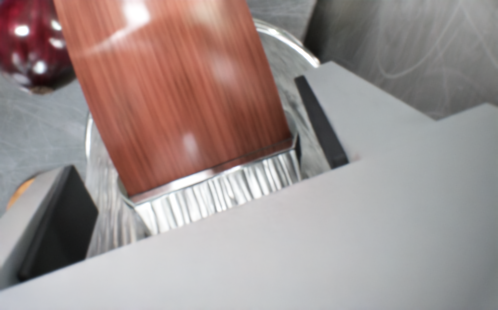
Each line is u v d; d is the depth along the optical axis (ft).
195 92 0.273
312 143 0.376
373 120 0.247
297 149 0.290
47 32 1.087
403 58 1.003
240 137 0.285
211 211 0.303
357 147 0.230
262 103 0.278
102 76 0.270
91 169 0.524
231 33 0.270
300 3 1.294
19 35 1.081
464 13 0.855
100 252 0.372
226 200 0.300
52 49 1.091
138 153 0.280
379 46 1.111
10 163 1.325
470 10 0.842
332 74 0.323
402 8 1.059
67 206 0.333
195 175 0.289
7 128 1.308
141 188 0.289
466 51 0.824
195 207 0.297
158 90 0.272
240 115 0.279
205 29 0.270
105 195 0.430
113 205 0.401
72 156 1.332
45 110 1.306
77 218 0.340
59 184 0.345
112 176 0.440
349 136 0.242
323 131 0.275
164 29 0.270
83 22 0.273
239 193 0.298
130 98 0.272
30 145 1.320
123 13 0.272
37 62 1.090
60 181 0.348
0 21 1.103
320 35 1.469
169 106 0.274
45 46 1.086
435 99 0.870
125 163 0.281
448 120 0.203
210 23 0.270
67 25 0.273
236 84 0.274
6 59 1.096
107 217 0.397
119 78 0.270
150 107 0.273
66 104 1.306
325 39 1.424
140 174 0.285
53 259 0.294
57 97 1.302
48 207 0.321
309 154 0.360
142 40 0.270
